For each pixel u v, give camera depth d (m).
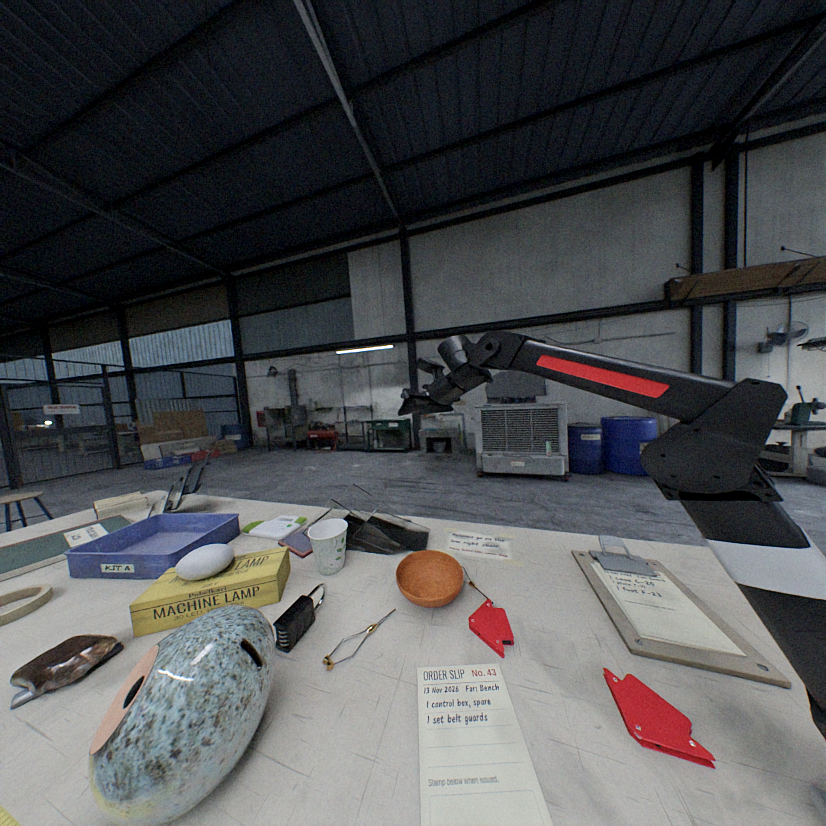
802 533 0.177
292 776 0.215
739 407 0.164
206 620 0.239
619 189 3.916
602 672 0.286
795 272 3.208
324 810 0.196
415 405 0.408
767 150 3.406
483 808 0.193
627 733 0.234
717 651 0.295
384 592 0.421
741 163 3.491
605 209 3.990
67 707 0.273
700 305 3.692
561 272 4.242
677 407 0.199
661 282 3.860
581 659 0.301
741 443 0.165
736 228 3.508
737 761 0.213
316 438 5.584
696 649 0.299
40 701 0.280
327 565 0.466
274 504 0.828
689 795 0.196
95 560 0.482
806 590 0.158
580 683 0.276
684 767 0.211
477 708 0.256
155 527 0.647
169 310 7.189
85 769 0.225
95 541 0.533
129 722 0.178
